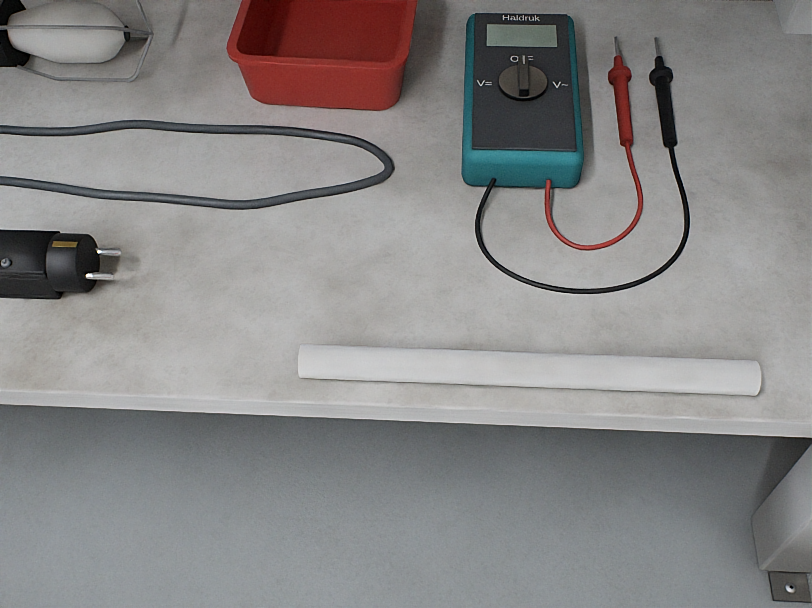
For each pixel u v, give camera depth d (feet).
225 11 2.323
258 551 2.332
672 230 1.863
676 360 1.614
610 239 1.854
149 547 2.346
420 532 2.349
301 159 2.010
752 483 2.400
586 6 2.292
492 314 1.755
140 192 1.940
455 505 2.389
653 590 2.245
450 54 2.201
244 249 1.866
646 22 2.249
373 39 2.221
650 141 2.011
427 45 2.222
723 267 1.804
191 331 1.752
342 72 1.977
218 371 1.698
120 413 2.578
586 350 1.701
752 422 1.613
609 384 1.612
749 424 1.621
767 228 1.858
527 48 2.031
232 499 2.417
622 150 1.998
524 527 2.348
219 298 1.796
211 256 1.858
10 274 1.736
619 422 1.645
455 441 2.496
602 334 1.721
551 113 1.908
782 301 1.753
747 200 1.904
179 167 2.007
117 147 2.049
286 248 1.865
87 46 2.102
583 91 2.111
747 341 1.702
